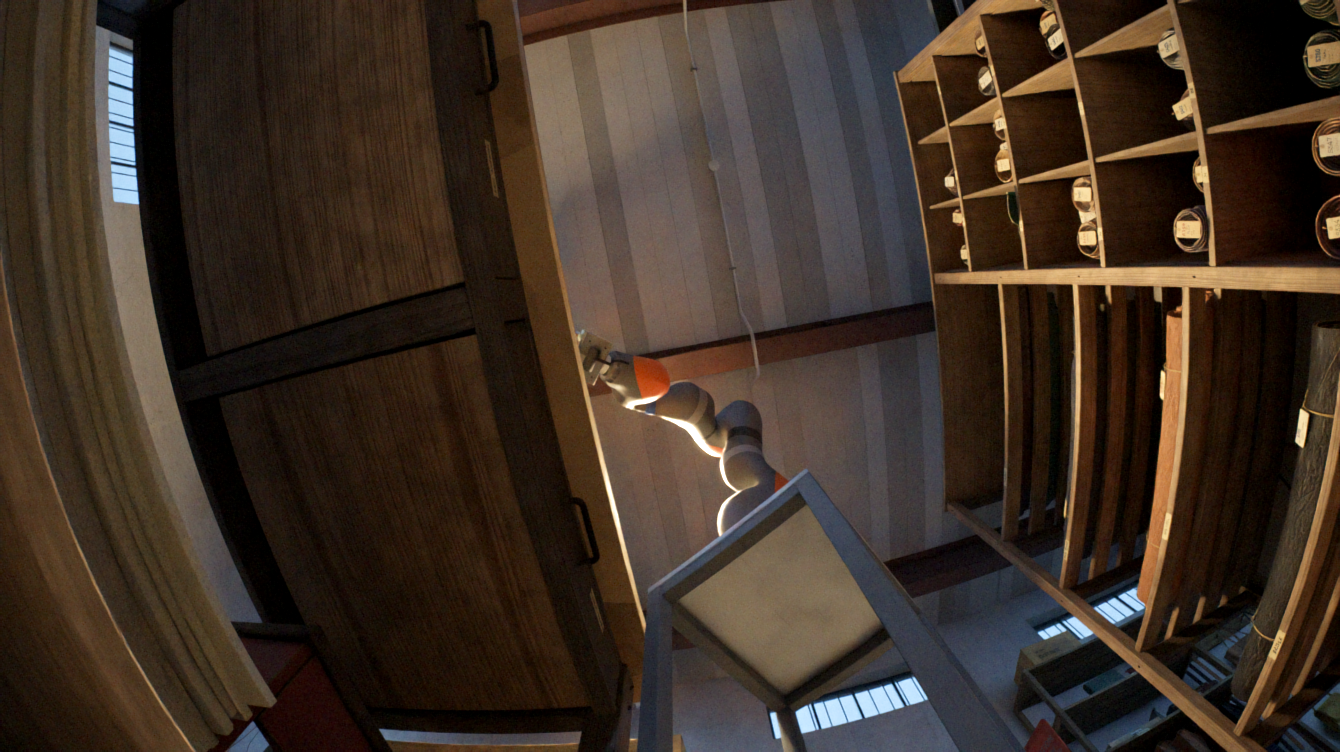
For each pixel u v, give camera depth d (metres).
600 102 2.640
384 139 0.548
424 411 0.612
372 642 0.683
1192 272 0.661
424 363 0.600
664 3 2.502
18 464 0.076
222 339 0.592
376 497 0.634
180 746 0.101
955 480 1.898
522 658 0.683
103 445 0.137
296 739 0.328
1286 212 0.582
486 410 0.612
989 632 3.016
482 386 0.606
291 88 0.529
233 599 2.573
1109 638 0.948
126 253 2.130
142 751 0.087
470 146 0.544
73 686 0.082
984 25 1.074
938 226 1.714
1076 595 1.136
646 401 1.335
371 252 0.574
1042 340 1.389
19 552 0.073
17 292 0.101
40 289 0.111
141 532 0.147
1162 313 1.052
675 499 3.064
